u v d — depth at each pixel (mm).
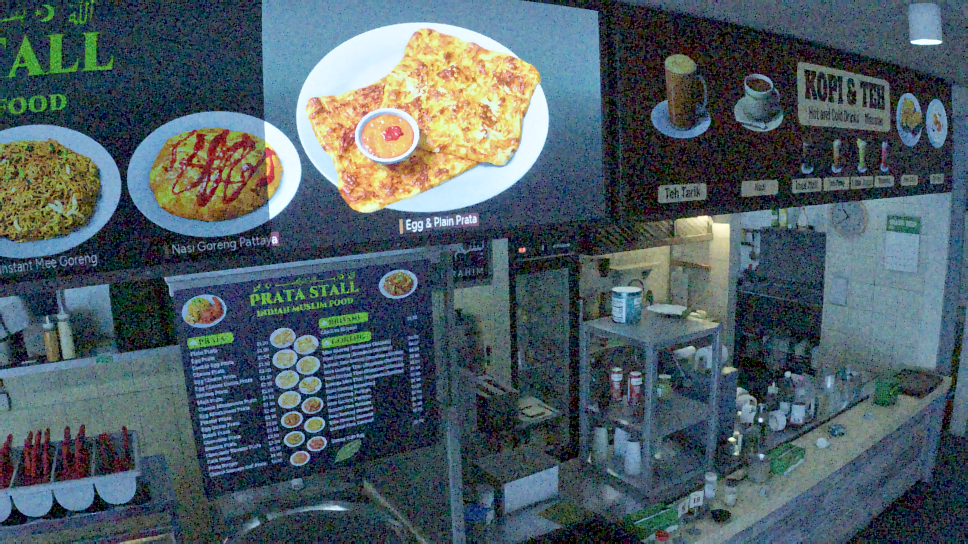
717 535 2466
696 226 5471
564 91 1942
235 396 1684
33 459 1557
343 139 1602
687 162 2267
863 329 4433
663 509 2584
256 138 1487
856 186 2960
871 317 4368
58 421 2938
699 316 5500
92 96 1272
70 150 1261
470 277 4180
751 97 2430
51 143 1236
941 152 3584
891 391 3502
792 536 3103
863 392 3718
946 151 3635
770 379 3594
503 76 1824
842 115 2828
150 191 1371
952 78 3462
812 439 3203
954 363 5166
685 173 2267
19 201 1211
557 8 1894
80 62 1245
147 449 3213
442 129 1744
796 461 2917
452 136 1762
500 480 2626
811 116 2678
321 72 1550
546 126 1922
